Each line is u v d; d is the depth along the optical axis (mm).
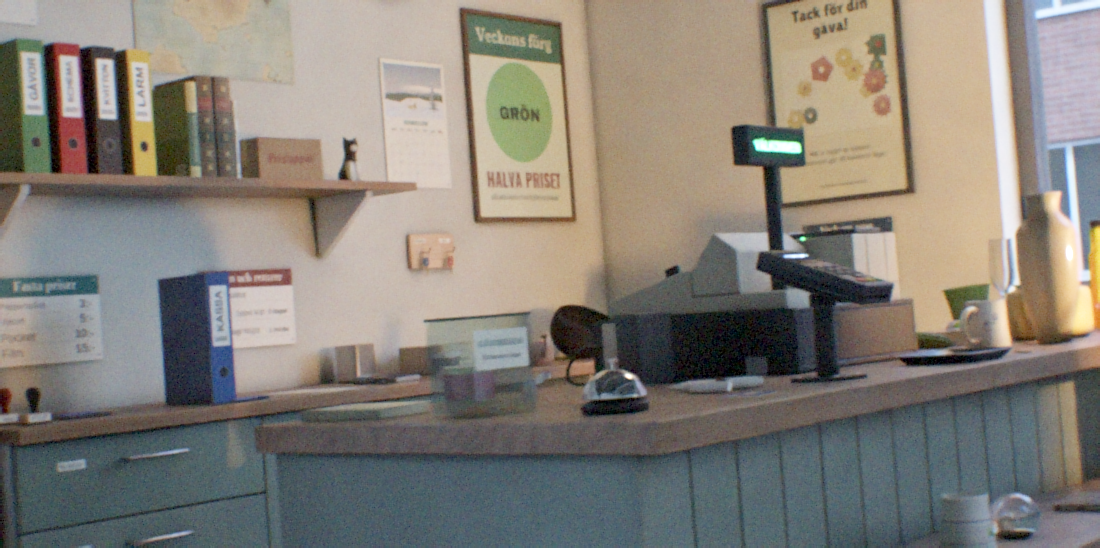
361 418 2109
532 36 4920
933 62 4343
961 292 3633
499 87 4779
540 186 4892
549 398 2288
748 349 2521
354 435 2013
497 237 4730
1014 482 2491
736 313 2535
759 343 2507
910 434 2235
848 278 2174
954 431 2343
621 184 5068
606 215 5112
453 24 4654
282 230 4085
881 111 4442
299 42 4182
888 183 4433
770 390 2084
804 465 2008
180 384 3492
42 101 3315
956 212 4308
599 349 2519
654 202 4983
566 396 2308
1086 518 2282
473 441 1875
